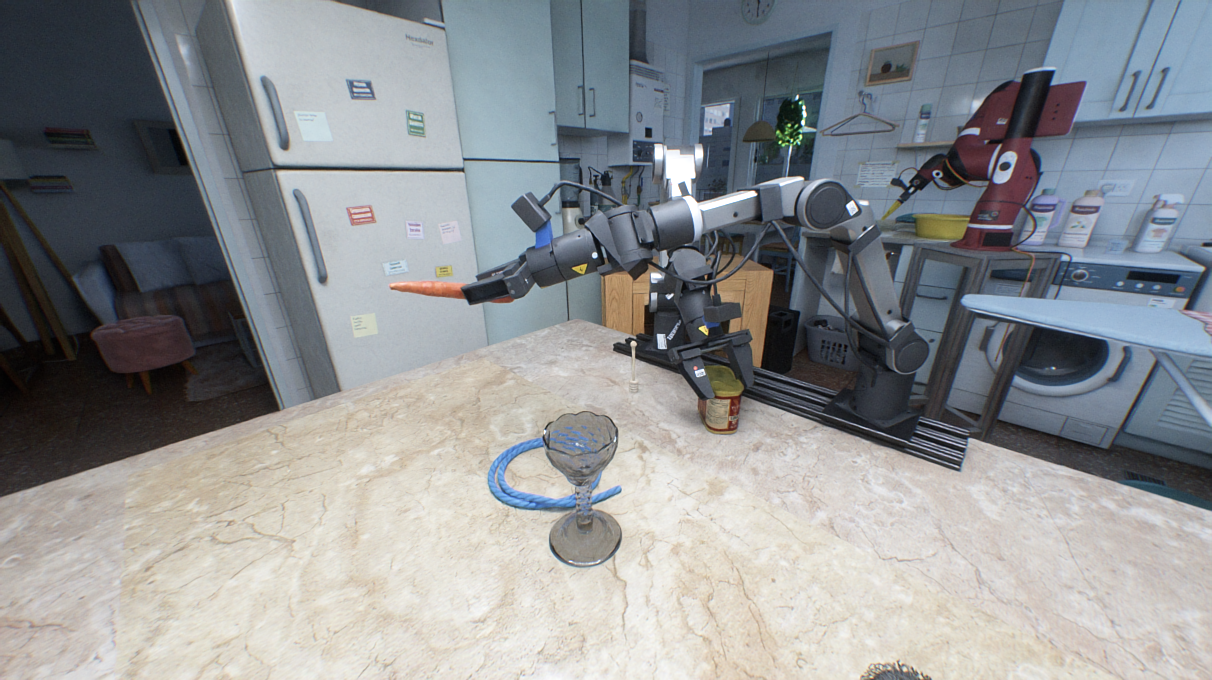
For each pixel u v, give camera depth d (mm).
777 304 4166
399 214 1414
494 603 418
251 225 1632
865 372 669
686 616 403
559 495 561
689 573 447
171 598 426
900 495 555
